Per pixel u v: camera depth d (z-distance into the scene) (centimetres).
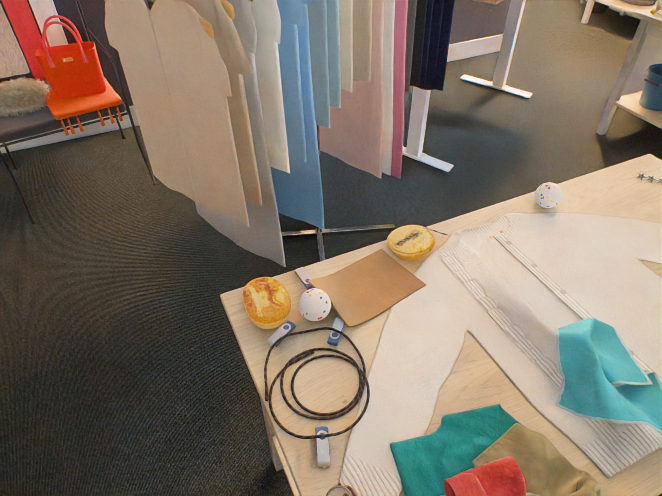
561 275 106.9
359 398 85.0
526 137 299.0
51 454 154.8
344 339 95.0
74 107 224.1
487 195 255.3
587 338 86.6
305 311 94.7
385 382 87.4
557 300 101.9
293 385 87.1
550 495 72.5
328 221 240.0
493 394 86.1
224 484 147.8
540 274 107.1
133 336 188.8
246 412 165.2
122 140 298.0
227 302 102.1
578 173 270.0
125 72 143.6
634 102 285.2
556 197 120.9
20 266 217.5
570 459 77.6
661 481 75.0
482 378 88.5
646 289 103.7
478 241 115.6
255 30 120.4
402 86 186.3
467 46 384.8
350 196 255.1
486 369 89.9
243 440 157.9
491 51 398.3
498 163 277.8
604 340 93.9
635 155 283.4
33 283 209.8
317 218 180.0
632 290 103.5
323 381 88.1
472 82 357.5
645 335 94.8
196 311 197.9
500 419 82.4
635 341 93.8
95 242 229.1
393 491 73.6
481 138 298.3
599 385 81.3
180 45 118.9
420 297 102.2
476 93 344.1
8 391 171.4
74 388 172.2
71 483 148.2
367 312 99.3
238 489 146.7
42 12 234.5
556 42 415.6
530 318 94.3
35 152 288.1
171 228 236.5
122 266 217.2
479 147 290.6
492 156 283.2
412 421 81.9
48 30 239.9
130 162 279.8
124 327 192.0
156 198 254.4
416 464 76.0
